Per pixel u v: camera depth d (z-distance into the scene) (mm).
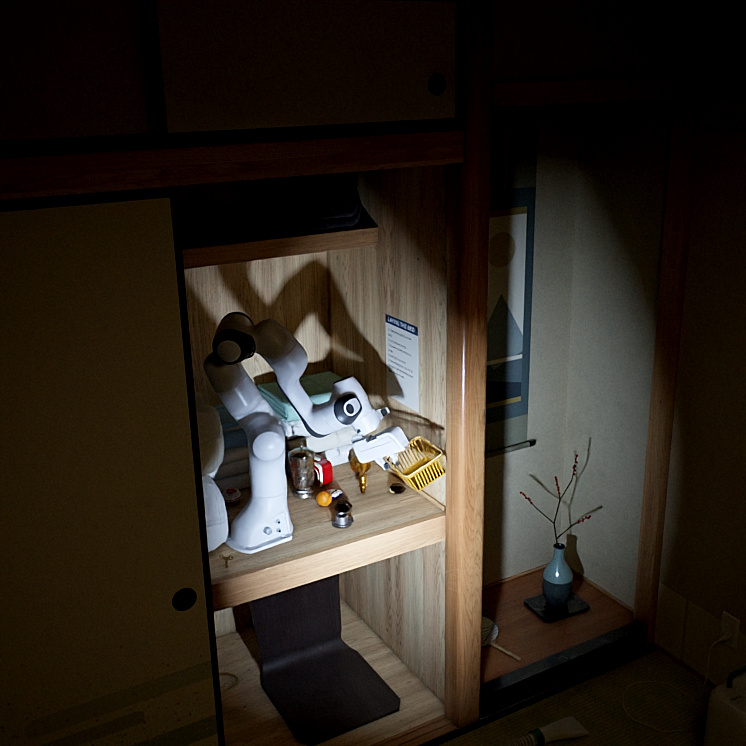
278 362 2588
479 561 2916
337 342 3453
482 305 2650
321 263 3402
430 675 3240
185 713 2527
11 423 2081
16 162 1930
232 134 2161
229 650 3516
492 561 3742
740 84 2744
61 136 2005
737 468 3001
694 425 3135
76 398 2142
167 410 2264
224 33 2091
